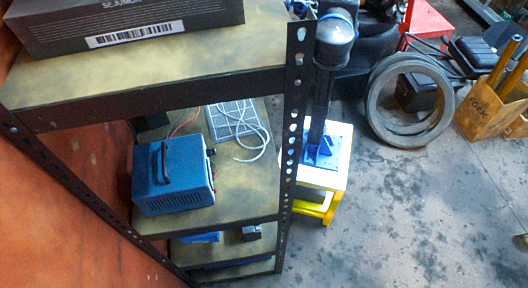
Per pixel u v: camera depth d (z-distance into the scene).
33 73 0.419
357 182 1.825
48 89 0.397
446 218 1.665
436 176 1.826
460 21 2.808
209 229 0.848
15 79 0.413
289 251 1.601
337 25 0.730
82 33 0.417
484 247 1.557
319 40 0.710
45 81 0.407
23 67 0.429
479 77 1.785
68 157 0.585
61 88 0.397
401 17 1.466
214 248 1.180
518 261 1.507
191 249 1.179
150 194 0.740
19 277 0.401
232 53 0.423
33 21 0.386
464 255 1.539
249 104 1.070
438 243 1.585
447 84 1.719
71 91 0.392
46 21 0.390
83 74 0.411
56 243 0.497
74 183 0.541
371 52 1.858
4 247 0.385
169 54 0.427
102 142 0.760
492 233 1.600
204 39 0.444
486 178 1.803
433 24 2.062
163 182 0.759
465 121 1.979
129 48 0.441
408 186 1.795
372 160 1.910
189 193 0.766
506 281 1.453
